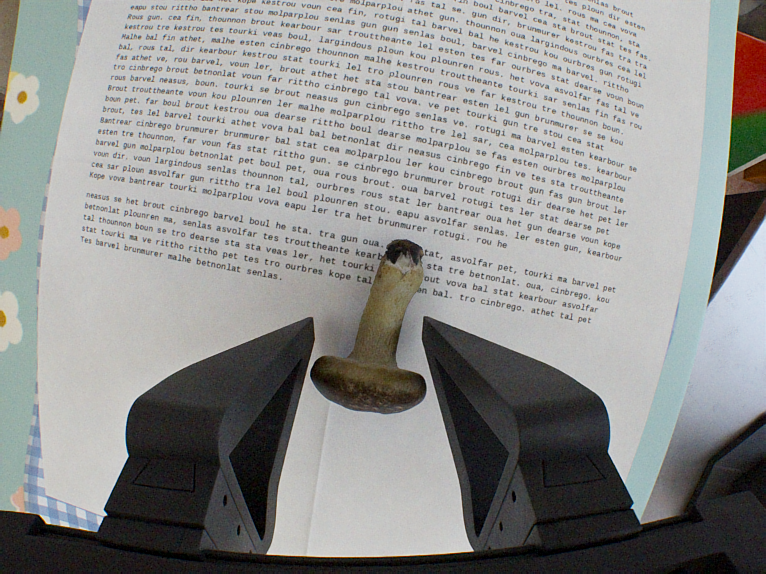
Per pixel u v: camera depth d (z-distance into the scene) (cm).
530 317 15.2
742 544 5.2
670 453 31.8
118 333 14.8
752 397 31.6
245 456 10.1
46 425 15.1
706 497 31.5
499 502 7.9
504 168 14.6
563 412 7.2
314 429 15.4
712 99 14.6
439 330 12.5
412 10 13.9
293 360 11.7
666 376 15.7
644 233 15.0
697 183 14.9
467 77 14.3
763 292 30.6
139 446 6.6
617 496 6.2
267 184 14.4
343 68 14.1
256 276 14.8
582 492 6.4
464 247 14.9
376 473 15.6
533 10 14.0
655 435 16.0
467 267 14.9
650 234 15.0
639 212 14.9
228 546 6.7
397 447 15.5
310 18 13.9
